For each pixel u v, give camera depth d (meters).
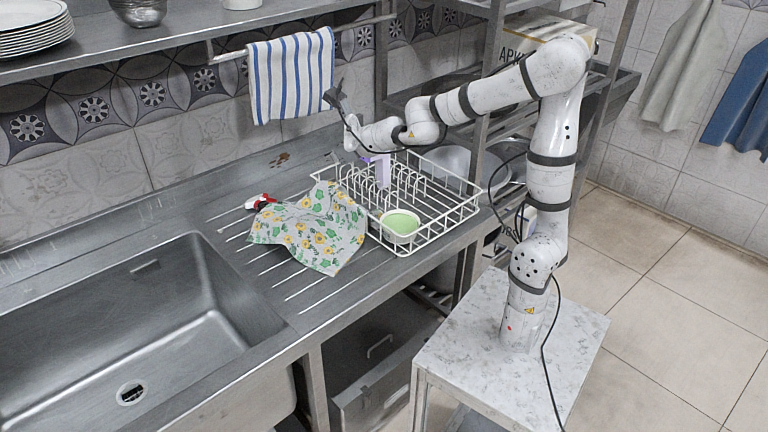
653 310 2.431
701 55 2.485
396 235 1.328
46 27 0.897
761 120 2.438
